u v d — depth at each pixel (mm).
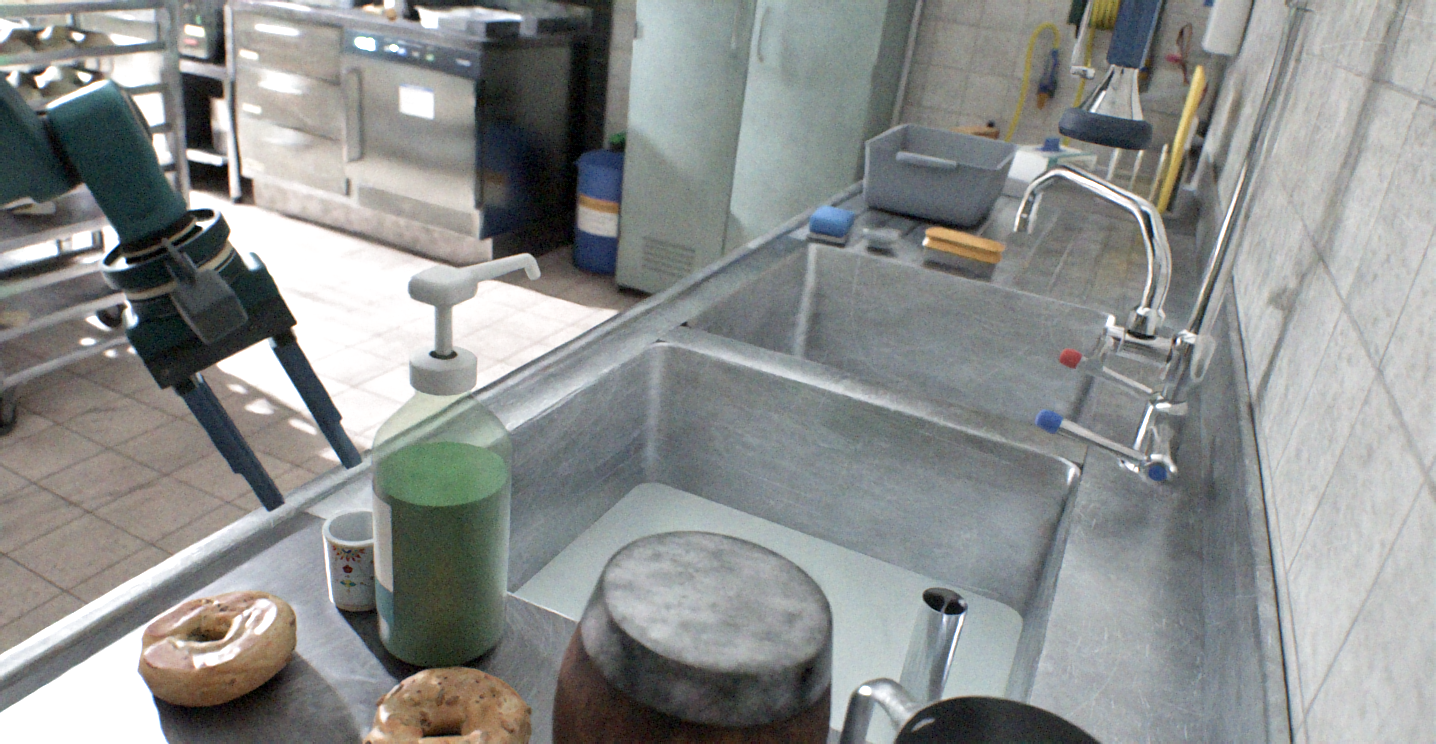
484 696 566
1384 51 774
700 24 3338
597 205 3933
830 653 431
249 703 571
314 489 768
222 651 565
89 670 573
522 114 3781
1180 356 935
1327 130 949
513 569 980
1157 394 975
